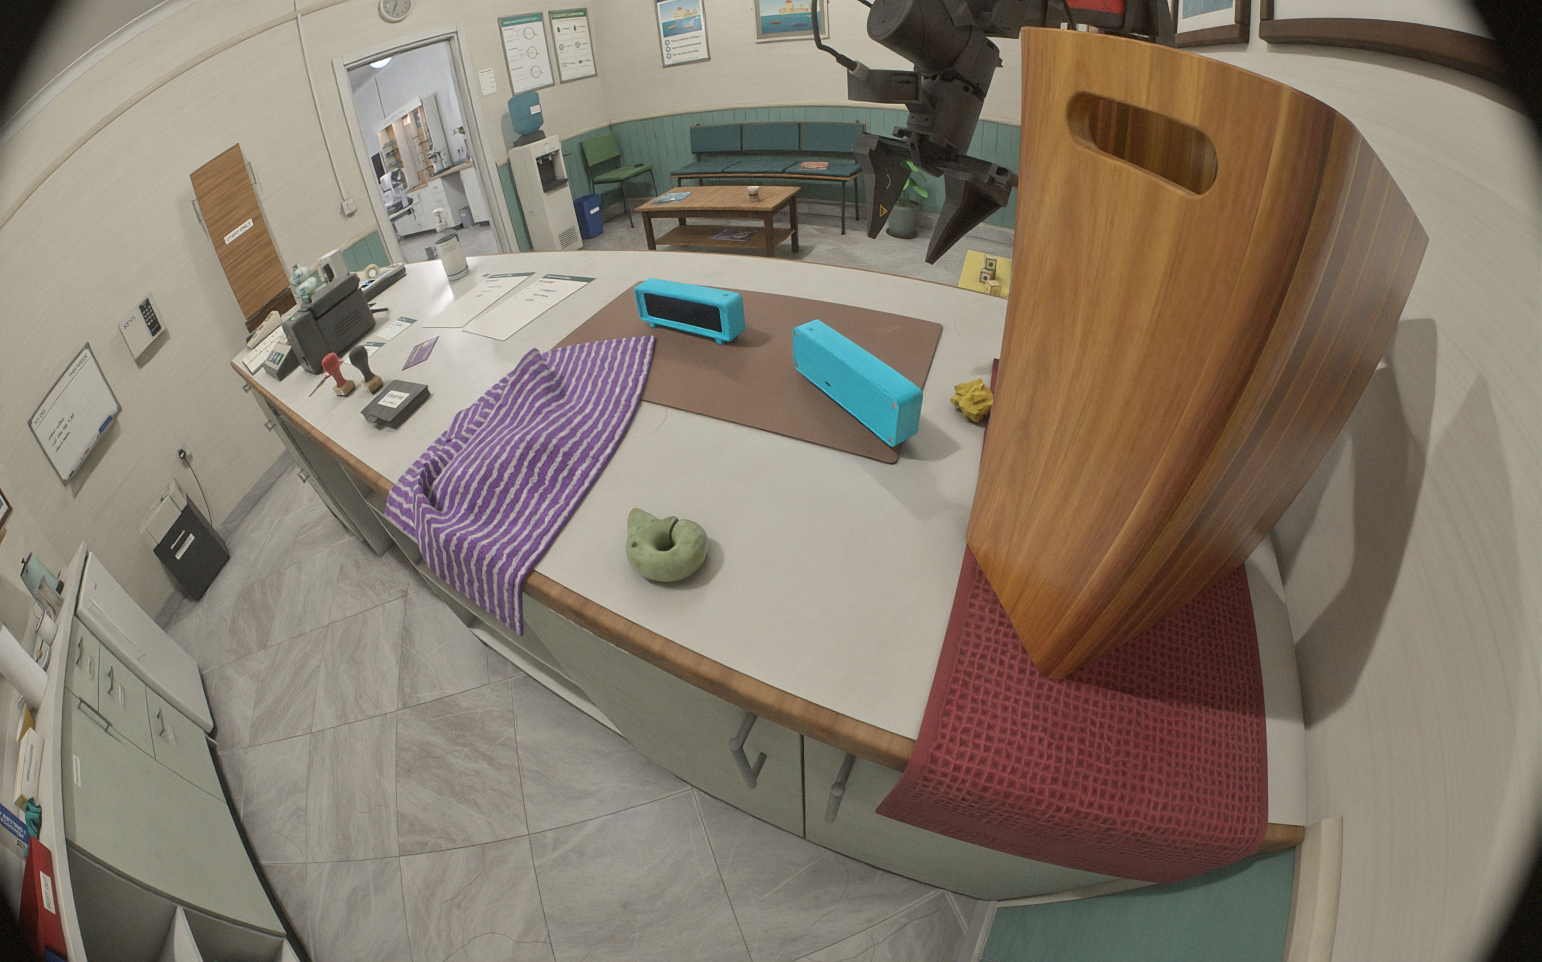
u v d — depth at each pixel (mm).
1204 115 83
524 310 740
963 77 292
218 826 648
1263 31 210
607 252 887
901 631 319
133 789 354
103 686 429
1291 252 74
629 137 3974
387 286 1072
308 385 732
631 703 617
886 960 760
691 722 527
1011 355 243
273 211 1623
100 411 830
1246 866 202
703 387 521
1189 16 410
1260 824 168
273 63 1138
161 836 364
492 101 2752
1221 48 348
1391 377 156
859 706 287
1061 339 199
